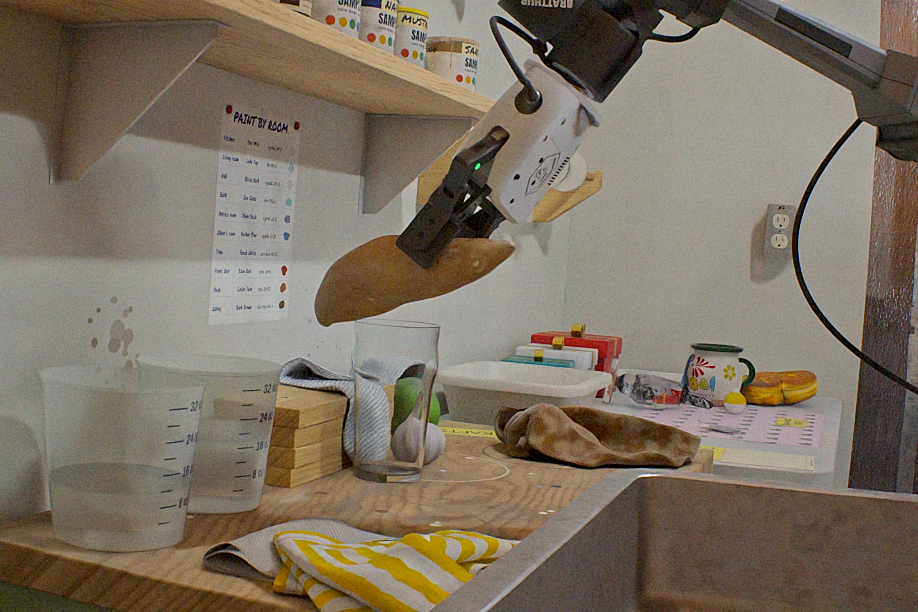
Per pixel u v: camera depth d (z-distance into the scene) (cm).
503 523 99.0
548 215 220.3
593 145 247.7
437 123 143.9
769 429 179.8
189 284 110.2
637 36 88.1
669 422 181.1
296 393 117.1
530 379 180.0
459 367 171.0
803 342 234.0
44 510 91.0
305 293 133.9
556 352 195.0
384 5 115.6
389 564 70.4
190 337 111.1
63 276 91.8
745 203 237.7
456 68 139.9
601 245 247.2
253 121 119.3
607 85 88.2
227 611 73.2
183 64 86.4
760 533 41.4
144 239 102.5
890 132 97.3
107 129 88.6
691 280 241.3
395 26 118.0
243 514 94.8
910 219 336.7
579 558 33.4
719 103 239.2
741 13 90.6
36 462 89.8
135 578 75.5
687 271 241.5
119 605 75.9
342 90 123.6
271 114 122.8
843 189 231.3
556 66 89.5
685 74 241.4
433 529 95.1
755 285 237.1
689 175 241.3
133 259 101.1
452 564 70.9
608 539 37.2
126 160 98.9
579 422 138.0
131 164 99.6
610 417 136.5
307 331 135.1
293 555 74.8
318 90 124.9
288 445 106.6
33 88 86.2
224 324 117.1
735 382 202.3
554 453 129.2
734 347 207.7
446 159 162.9
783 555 41.0
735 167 238.3
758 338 236.9
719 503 42.0
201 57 104.7
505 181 85.1
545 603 29.8
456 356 185.8
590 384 160.5
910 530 39.7
